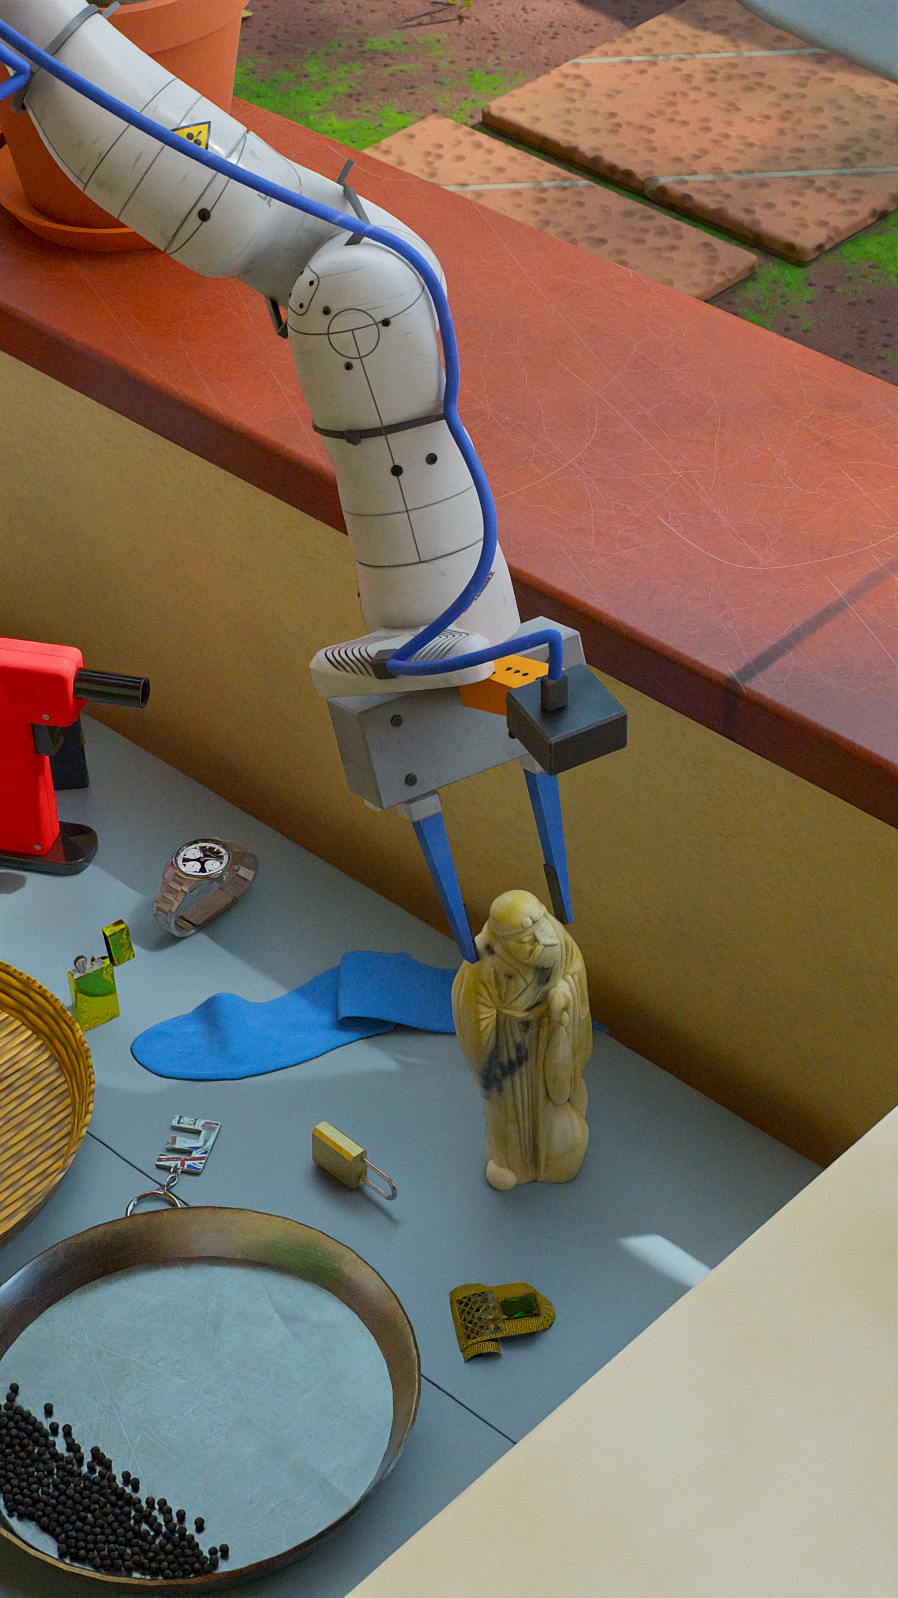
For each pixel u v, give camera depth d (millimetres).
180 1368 1593
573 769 1760
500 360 1845
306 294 1435
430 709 1522
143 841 1919
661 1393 1224
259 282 1497
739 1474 1193
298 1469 1542
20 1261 1659
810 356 1838
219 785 2047
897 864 1602
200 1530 1516
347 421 1461
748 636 1631
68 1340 1610
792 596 1657
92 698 1811
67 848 1903
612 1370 1234
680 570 1678
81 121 1428
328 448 1478
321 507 1779
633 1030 1849
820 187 3500
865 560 1680
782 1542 1168
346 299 1426
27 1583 1501
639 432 1782
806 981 1706
